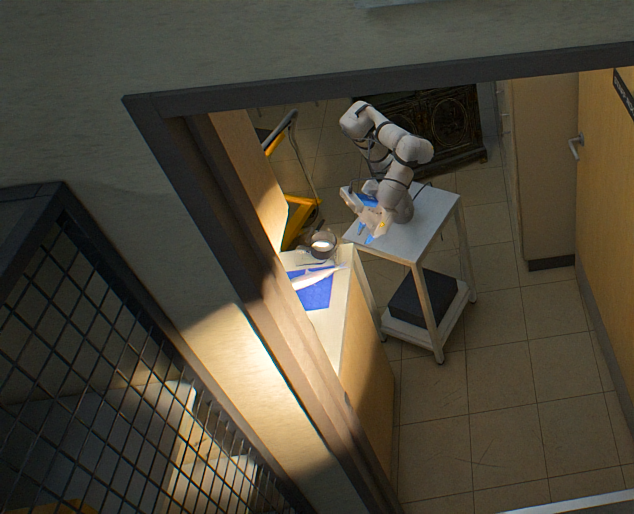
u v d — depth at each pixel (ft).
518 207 9.329
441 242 10.931
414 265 7.502
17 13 2.460
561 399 8.650
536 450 8.125
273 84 2.809
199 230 3.334
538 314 9.729
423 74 2.897
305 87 2.845
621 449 8.102
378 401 7.728
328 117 13.857
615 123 6.410
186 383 4.217
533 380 8.880
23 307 3.574
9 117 2.757
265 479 5.498
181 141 3.000
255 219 3.824
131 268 3.500
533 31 2.881
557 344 9.313
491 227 11.169
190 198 3.176
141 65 2.690
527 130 8.309
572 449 8.121
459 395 8.739
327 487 5.806
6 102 2.707
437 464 8.026
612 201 7.075
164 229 3.343
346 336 6.538
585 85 7.404
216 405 4.364
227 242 3.425
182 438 3.892
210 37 2.653
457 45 2.867
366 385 7.186
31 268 3.381
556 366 9.037
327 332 6.241
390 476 7.929
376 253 7.696
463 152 12.200
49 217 2.881
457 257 10.660
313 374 4.605
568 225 9.739
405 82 2.911
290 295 4.181
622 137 6.246
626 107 5.905
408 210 7.866
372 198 5.476
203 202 3.207
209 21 2.605
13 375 3.973
